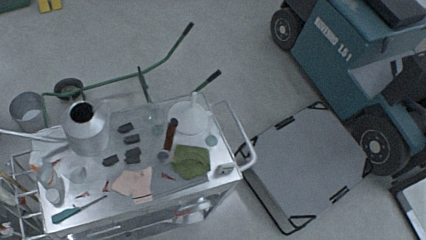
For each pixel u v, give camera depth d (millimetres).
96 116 1288
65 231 1364
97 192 1384
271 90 2719
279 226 2188
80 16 3086
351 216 2242
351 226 2210
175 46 2332
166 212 1750
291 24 2629
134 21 3052
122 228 1712
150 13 3106
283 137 2245
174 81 2737
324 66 2401
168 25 3033
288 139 2239
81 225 1348
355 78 2166
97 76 2754
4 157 2429
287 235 2127
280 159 2172
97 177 1412
